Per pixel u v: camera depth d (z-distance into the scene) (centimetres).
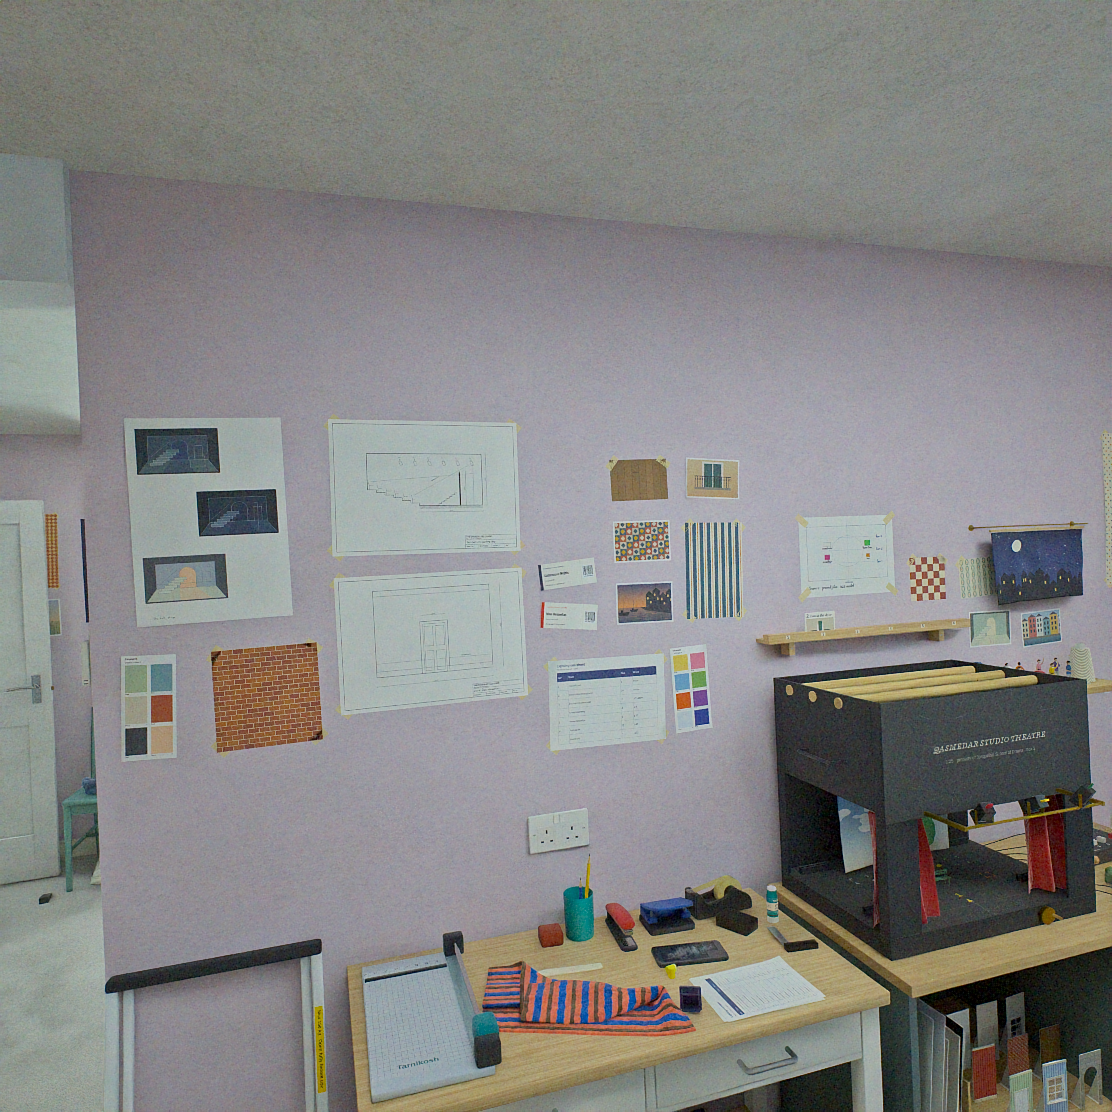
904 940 155.8
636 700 185.1
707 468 191.3
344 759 165.0
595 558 182.5
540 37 118.3
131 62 120.0
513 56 122.5
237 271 159.7
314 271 164.2
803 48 123.7
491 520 175.0
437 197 169.2
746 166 161.4
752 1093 185.1
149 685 153.8
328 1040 163.4
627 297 185.7
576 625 180.6
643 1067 129.8
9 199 144.3
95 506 151.5
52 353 275.3
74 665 435.1
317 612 163.7
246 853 159.0
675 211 181.5
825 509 201.7
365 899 166.0
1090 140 156.8
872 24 118.6
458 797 172.2
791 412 199.0
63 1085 239.1
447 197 169.4
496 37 117.9
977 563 216.4
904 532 209.1
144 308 154.5
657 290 188.0
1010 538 214.0
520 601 176.8
